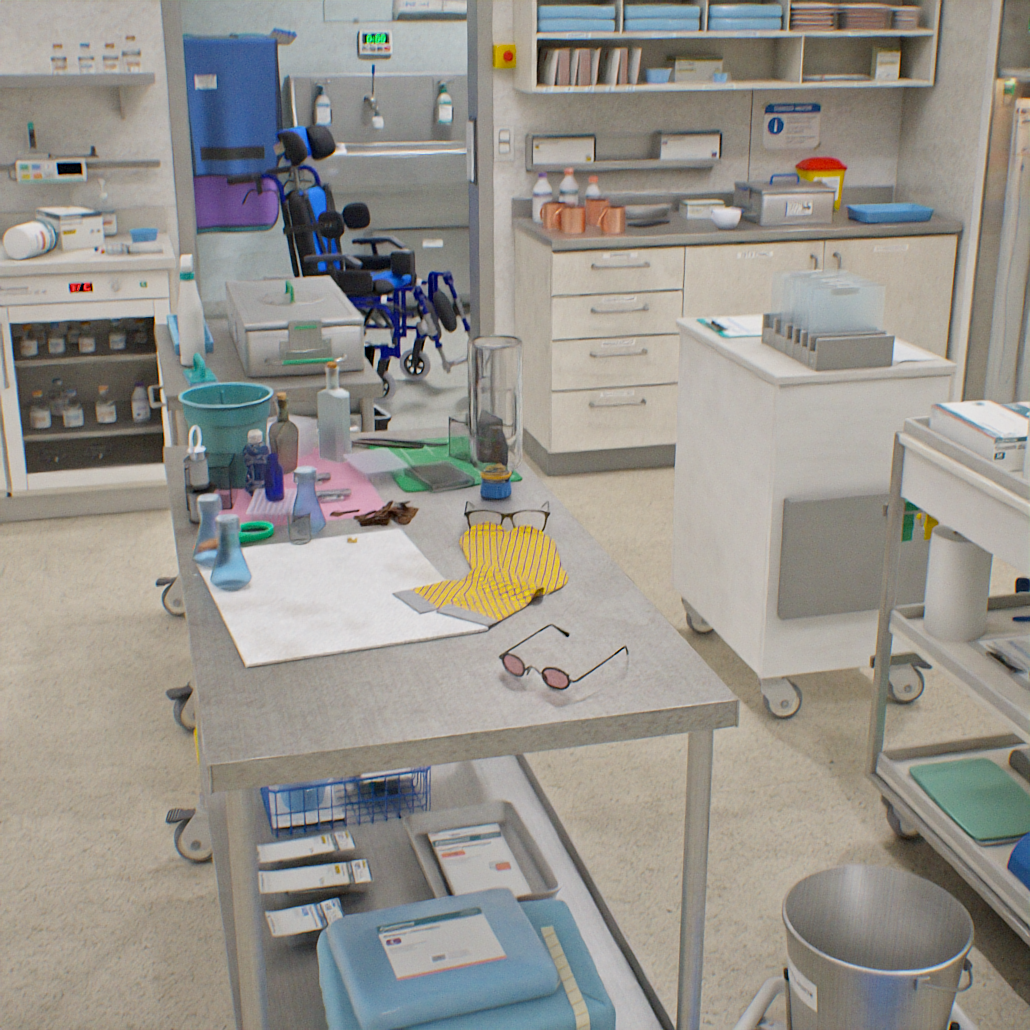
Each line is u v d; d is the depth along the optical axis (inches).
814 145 235.95
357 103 318.91
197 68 271.11
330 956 86.84
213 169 277.95
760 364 138.55
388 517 97.42
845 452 139.01
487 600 84.60
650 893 119.67
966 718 148.33
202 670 76.33
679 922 115.95
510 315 232.25
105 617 172.40
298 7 312.46
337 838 103.66
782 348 142.55
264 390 105.48
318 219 257.03
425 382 275.39
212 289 326.64
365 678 75.42
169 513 206.62
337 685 74.67
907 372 137.51
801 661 145.26
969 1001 106.87
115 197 211.77
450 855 102.49
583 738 71.63
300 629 80.76
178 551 92.52
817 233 216.96
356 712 71.88
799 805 132.55
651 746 142.91
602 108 225.45
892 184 241.54
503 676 75.63
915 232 220.91
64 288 192.75
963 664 111.38
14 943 113.47
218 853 103.57
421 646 79.09
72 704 151.42
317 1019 86.86
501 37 218.27
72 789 135.32
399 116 322.02
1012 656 114.96
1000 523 104.42
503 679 75.30
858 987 88.47
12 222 208.53
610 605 84.33
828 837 127.55
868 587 143.07
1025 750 123.76
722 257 214.91
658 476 222.12
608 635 80.42
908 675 149.84
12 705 151.22
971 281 222.15
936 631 118.62
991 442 106.34
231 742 69.02
